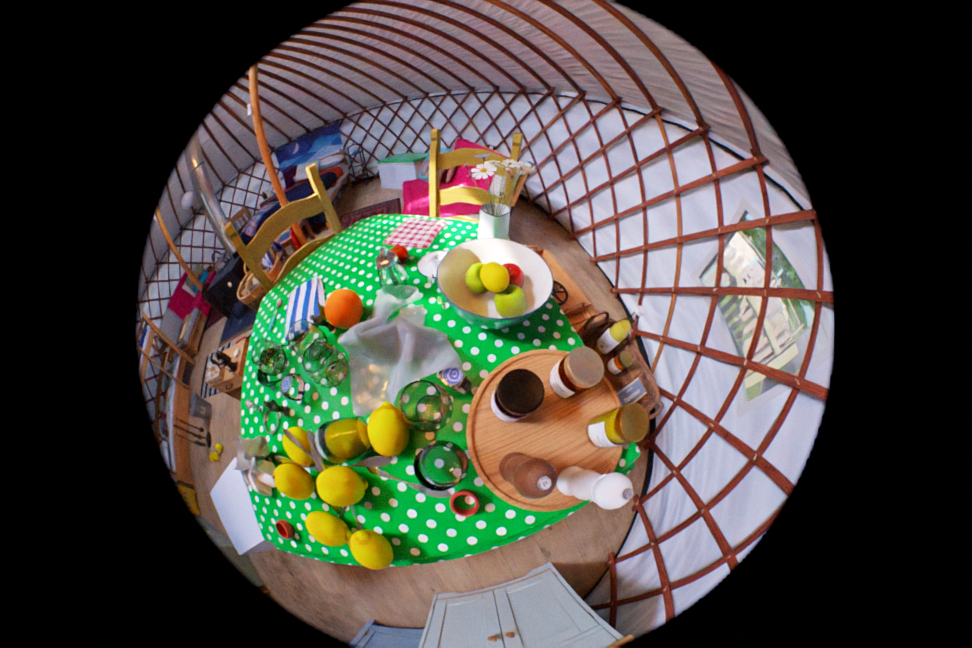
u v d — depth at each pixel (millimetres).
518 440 311
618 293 1592
